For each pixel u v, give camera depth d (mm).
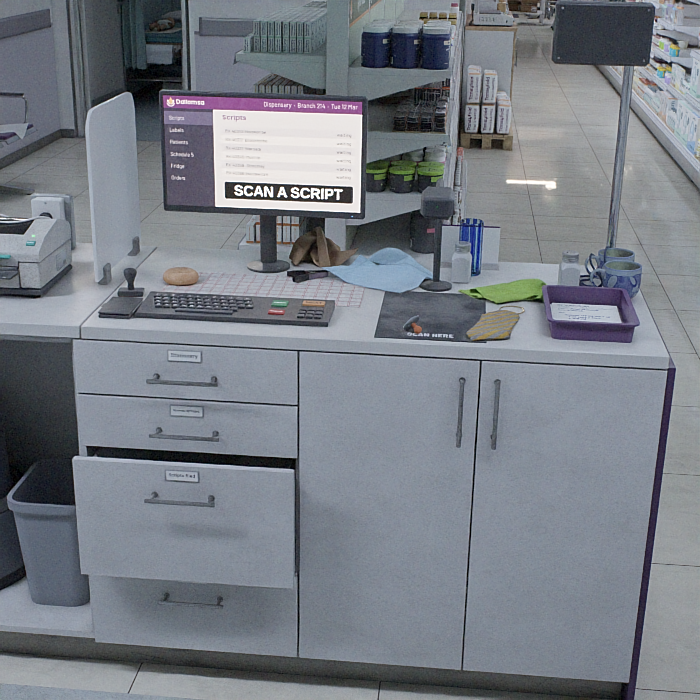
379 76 4284
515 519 2526
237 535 2542
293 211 2771
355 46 4517
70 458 2980
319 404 2475
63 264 2756
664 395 2391
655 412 2404
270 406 2489
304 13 4720
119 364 2490
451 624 2638
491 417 2446
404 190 4458
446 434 2470
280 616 2677
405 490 2528
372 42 4263
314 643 2694
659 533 3501
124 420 2537
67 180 7969
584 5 2666
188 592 2679
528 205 7516
